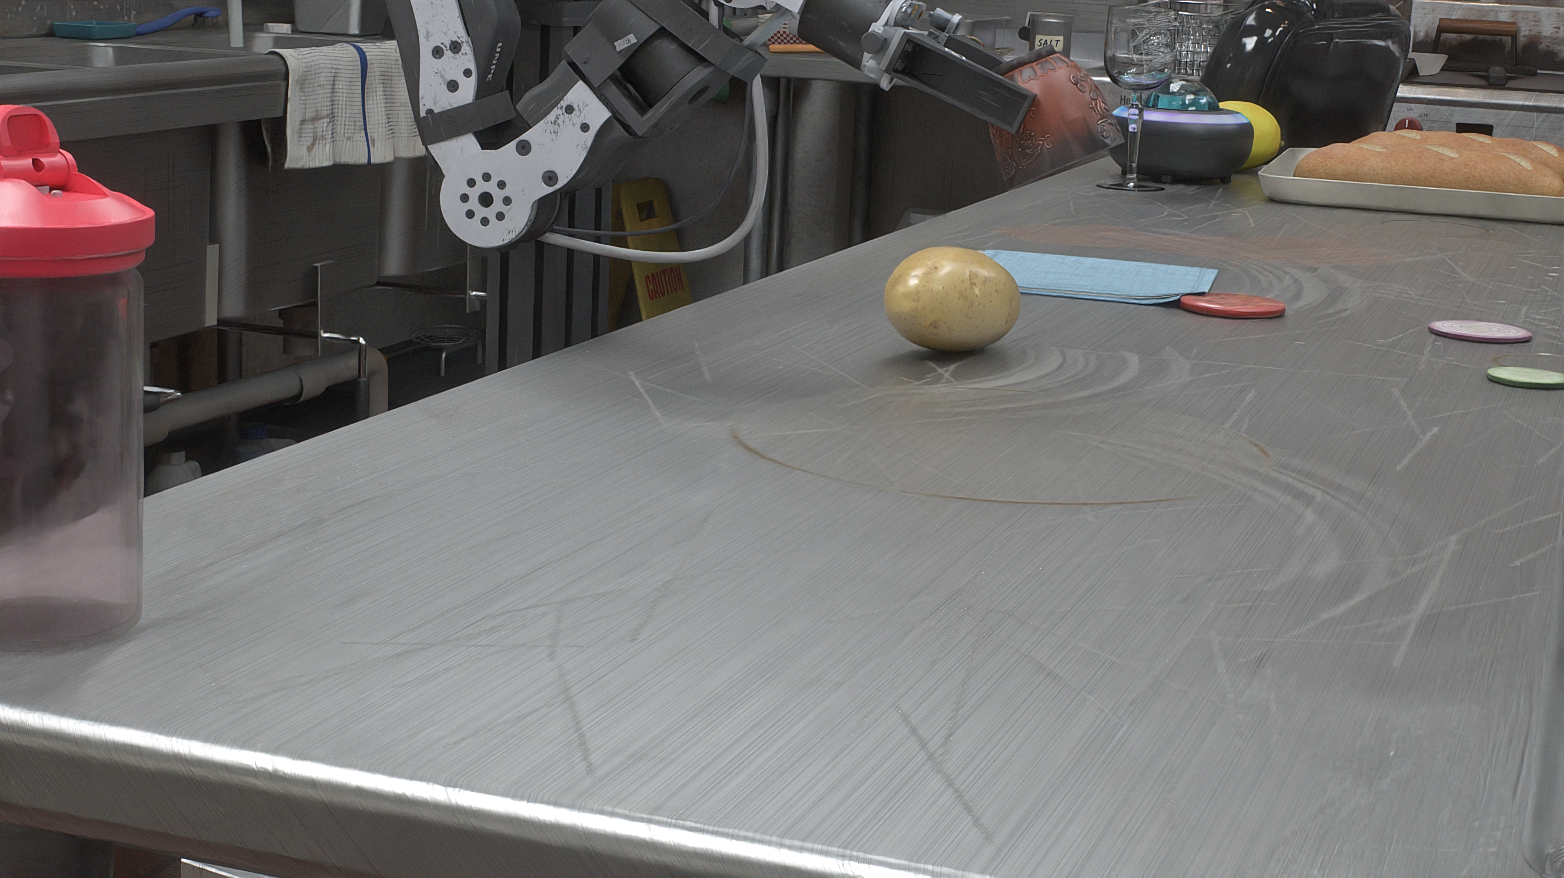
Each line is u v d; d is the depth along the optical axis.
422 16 1.507
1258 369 1.431
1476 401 1.364
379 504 1.024
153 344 3.411
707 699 0.794
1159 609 0.923
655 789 0.712
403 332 4.856
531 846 0.695
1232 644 0.882
